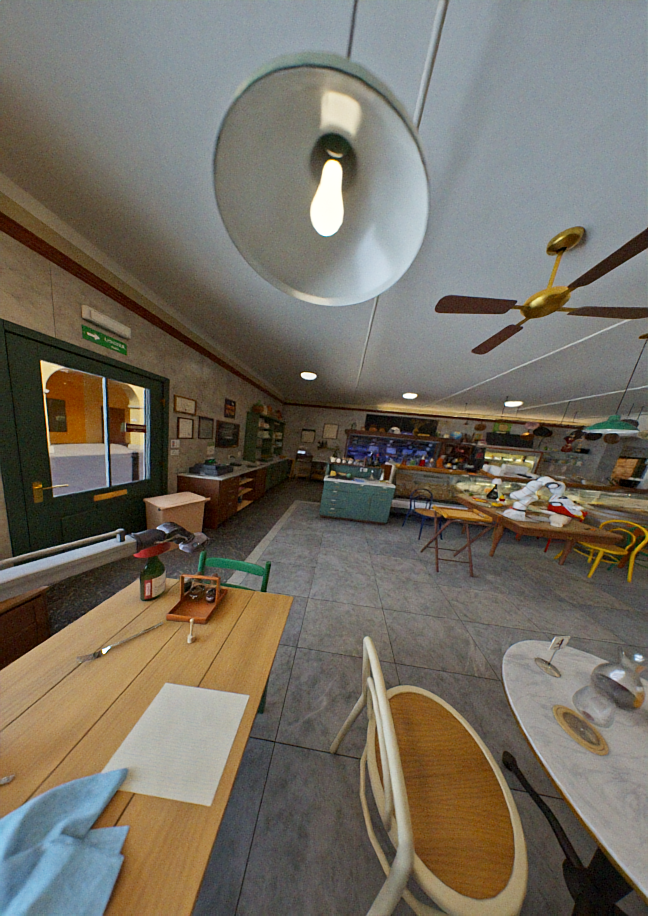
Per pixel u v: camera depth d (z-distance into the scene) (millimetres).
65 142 907
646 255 1153
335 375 3775
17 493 1276
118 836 346
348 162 354
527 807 751
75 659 594
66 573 494
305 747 847
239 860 611
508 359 2531
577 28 569
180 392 2367
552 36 583
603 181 870
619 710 595
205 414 2845
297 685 1055
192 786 402
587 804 424
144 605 791
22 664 570
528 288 1451
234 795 719
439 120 750
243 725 492
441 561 2371
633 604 1934
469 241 1168
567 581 2208
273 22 600
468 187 931
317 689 1047
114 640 655
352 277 473
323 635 1339
